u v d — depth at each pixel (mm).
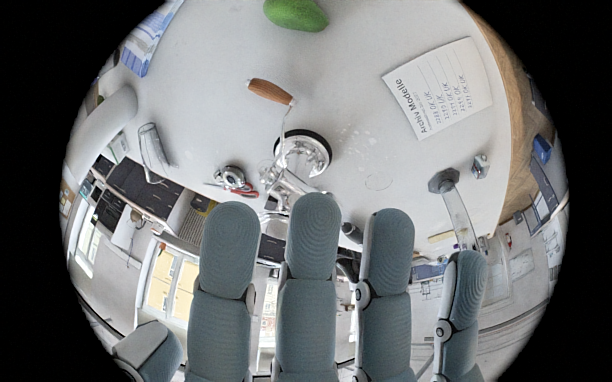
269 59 149
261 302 2109
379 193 396
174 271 1630
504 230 1773
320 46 131
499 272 1611
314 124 250
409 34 84
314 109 224
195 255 1805
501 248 1775
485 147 188
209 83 169
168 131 242
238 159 334
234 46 120
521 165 641
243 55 137
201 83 164
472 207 385
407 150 266
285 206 212
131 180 999
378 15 71
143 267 1177
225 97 199
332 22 95
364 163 315
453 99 142
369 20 83
